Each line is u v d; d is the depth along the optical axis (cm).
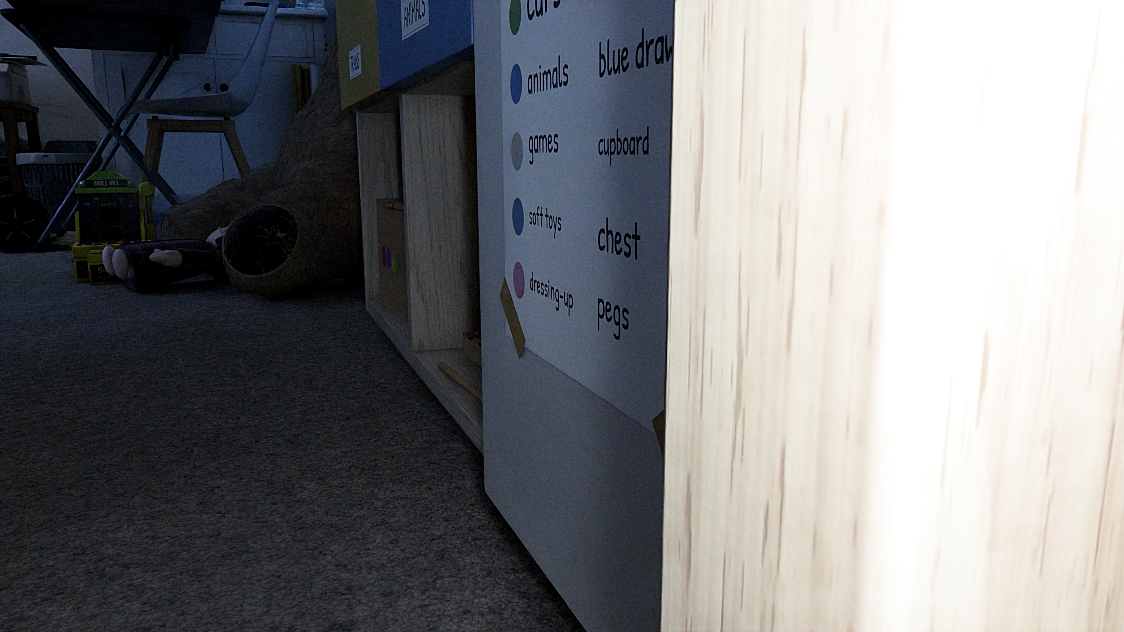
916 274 6.8
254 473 71.9
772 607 8.9
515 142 40.7
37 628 48.3
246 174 213.2
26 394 96.4
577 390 35.6
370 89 85.0
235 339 125.5
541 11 36.0
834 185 7.5
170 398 94.6
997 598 7.8
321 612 49.8
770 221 8.4
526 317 41.2
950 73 6.5
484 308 49.0
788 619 8.7
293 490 68.2
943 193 6.7
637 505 30.6
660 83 26.3
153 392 97.1
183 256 166.3
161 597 51.6
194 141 344.5
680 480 10.7
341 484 69.4
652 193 27.4
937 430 7.1
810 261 7.9
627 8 28.1
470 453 76.6
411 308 83.3
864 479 7.4
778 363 8.5
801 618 8.4
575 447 36.3
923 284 6.8
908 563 7.3
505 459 47.2
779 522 8.7
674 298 10.5
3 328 134.3
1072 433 7.8
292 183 168.9
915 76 6.6
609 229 30.9
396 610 50.0
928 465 7.2
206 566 55.5
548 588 52.5
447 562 56.0
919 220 6.7
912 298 6.9
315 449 77.8
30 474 71.9
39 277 192.5
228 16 340.0
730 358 9.3
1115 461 8.1
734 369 9.3
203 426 84.6
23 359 113.4
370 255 114.4
